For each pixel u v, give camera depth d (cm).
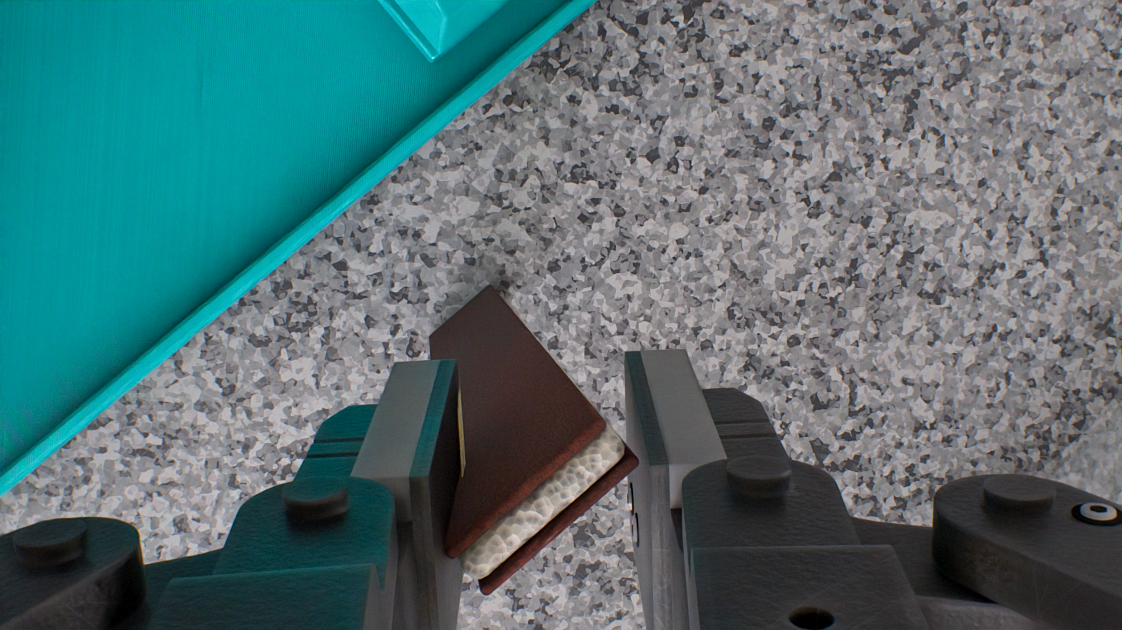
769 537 8.9
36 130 26.9
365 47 27.6
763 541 8.8
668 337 29.7
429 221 28.7
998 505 9.0
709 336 29.8
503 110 28.7
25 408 27.4
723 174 29.4
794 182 29.7
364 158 27.8
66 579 8.7
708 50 29.1
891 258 30.1
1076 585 8.1
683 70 29.1
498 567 11.5
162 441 28.5
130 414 28.3
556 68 28.7
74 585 8.6
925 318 30.4
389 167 27.1
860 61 29.6
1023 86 30.1
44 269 27.2
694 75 29.1
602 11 28.7
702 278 29.6
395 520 9.8
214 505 28.7
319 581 7.4
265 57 27.3
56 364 27.4
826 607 6.9
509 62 27.2
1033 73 30.1
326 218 27.1
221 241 27.6
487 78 27.2
